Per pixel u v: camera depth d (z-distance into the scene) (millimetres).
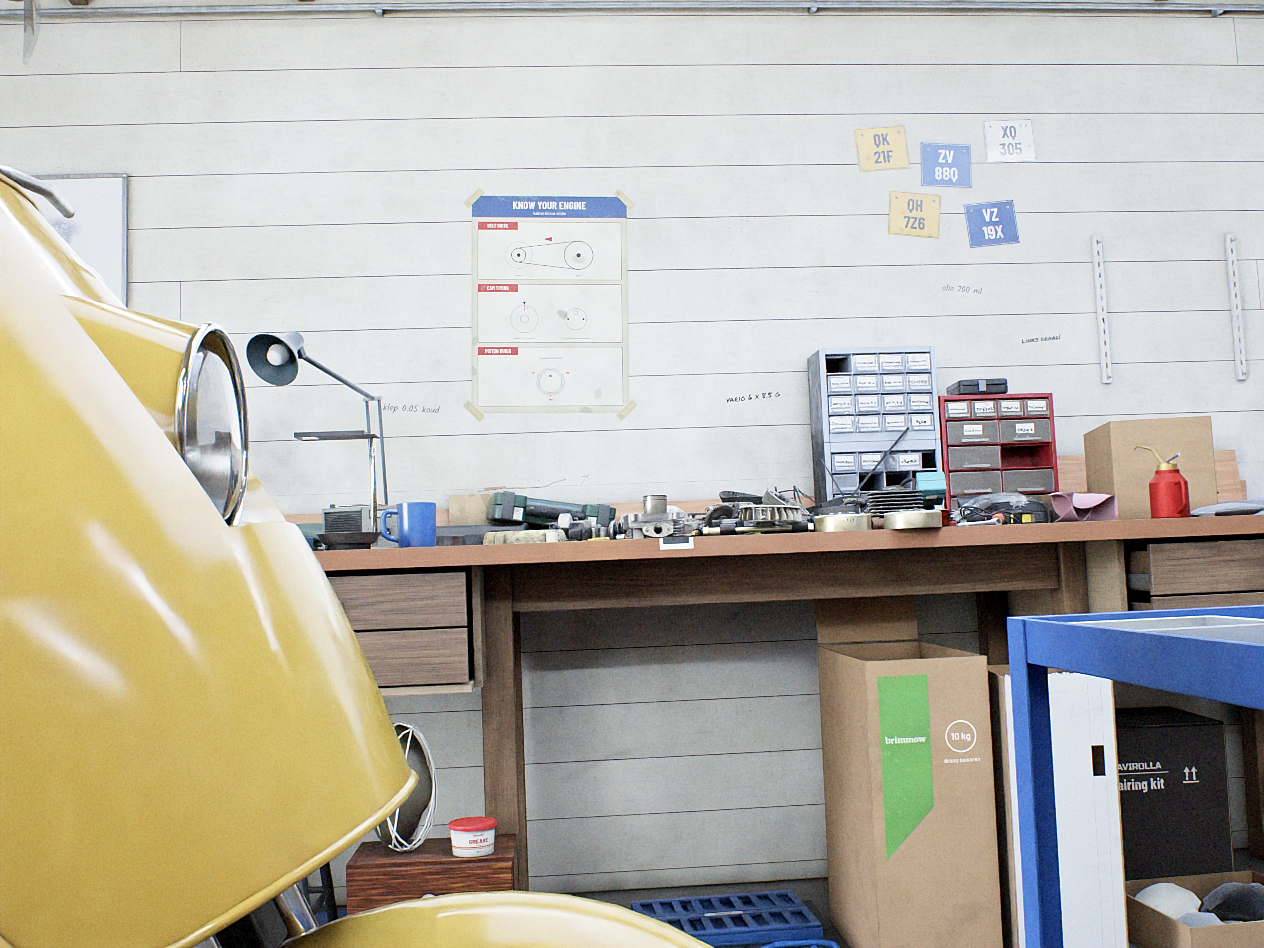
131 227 3114
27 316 553
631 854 3069
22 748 472
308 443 3099
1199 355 3296
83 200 3100
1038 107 3324
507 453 3134
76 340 568
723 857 3085
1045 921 902
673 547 2267
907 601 2832
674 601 2540
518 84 3222
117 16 3159
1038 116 3321
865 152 3273
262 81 3172
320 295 3134
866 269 3247
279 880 519
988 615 3057
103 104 3136
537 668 3092
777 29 3288
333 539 2271
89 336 578
